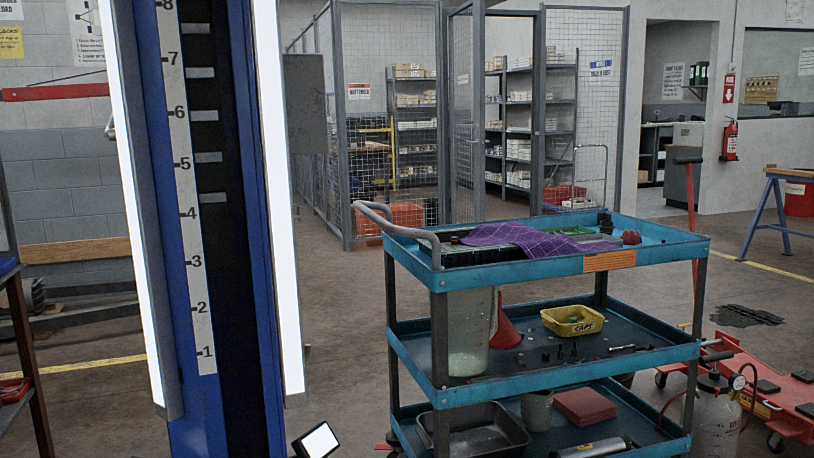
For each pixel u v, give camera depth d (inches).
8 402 73.75
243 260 57.98
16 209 150.54
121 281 151.17
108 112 152.58
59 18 144.72
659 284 159.14
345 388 105.25
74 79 148.55
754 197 259.64
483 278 56.28
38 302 135.68
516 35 307.95
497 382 59.31
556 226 80.45
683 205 267.13
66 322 127.06
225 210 56.27
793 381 86.73
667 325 72.36
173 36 41.90
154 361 48.36
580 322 74.40
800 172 165.49
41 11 143.21
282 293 48.55
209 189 55.41
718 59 237.96
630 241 70.59
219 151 54.73
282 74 45.04
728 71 239.57
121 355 122.23
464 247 68.21
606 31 235.52
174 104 42.86
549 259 58.08
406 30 352.13
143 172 44.94
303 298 156.25
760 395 83.01
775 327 126.80
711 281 160.32
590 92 250.06
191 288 46.01
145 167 45.03
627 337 73.99
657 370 108.48
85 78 149.28
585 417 76.25
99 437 91.04
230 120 54.87
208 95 53.66
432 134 371.05
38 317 126.16
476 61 172.30
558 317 80.00
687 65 366.39
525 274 57.66
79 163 152.93
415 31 353.95
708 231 220.92
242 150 45.06
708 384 74.41
